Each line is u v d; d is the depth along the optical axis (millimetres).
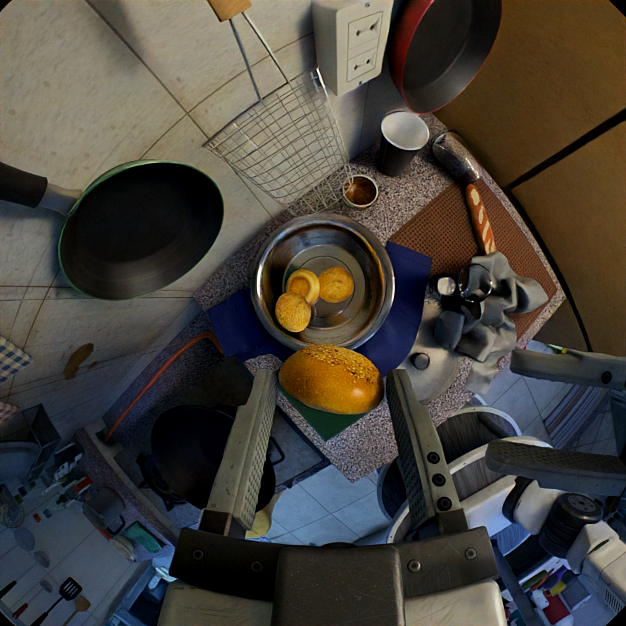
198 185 240
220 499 85
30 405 309
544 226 454
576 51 121
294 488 1456
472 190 463
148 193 217
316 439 552
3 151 73
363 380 145
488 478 460
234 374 618
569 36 110
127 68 102
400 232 509
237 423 121
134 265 278
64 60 63
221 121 216
